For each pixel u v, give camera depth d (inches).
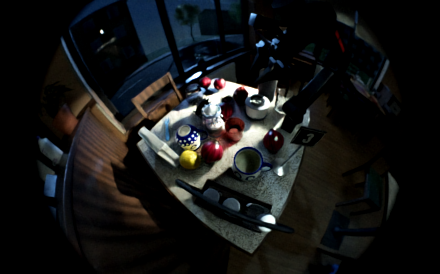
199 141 15.47
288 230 3.20
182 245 10.85
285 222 26.29
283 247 20.34
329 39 4.43
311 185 31.73
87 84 13.54
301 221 24.63
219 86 22.41
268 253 20.27
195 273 5.95
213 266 8.85
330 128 45.20
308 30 3.68
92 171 7.63
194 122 19.37
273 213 9.44
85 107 13.96
